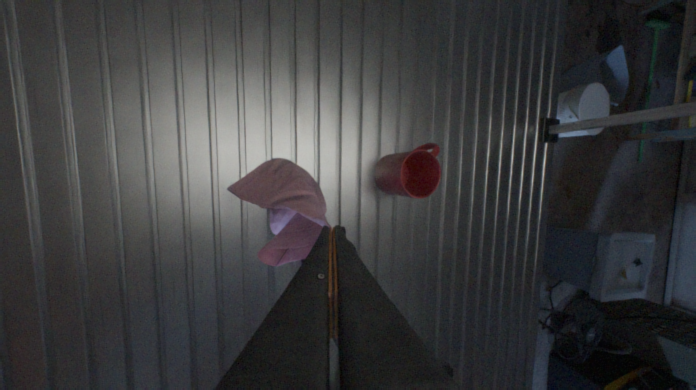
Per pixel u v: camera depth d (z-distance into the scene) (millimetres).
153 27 340
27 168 313
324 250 113
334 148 447
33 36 301
